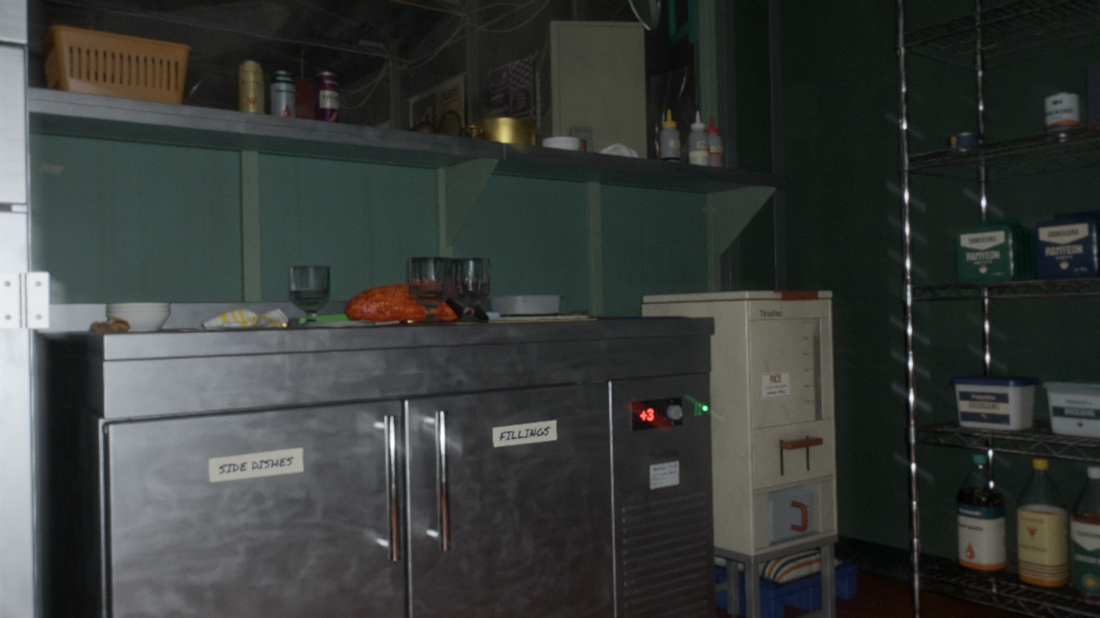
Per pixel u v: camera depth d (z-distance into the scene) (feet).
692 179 9.302
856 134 10.054
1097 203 8.077
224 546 4.588
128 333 4.315
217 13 18.369
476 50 16.746
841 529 10.279
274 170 7.375
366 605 5.042
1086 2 8.128
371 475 5.076
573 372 5.955
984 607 8.695
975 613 8.531
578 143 8.252
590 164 7.994
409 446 5.221
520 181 8.830
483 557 5.504
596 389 6.060
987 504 7.772
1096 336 8.097
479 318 5.922
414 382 5.256
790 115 10.777
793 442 7.180
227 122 6.113
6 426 2.656
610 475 6.119
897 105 9.646
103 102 5.659
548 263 9.011
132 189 6.731
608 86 11.202
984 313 8.780
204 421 4.542
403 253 8.056
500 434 5.593
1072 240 7.165
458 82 17.393
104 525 4.361
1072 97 7.216
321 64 21.071
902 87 7.999
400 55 19.578
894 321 9.708
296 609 4.803
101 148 6.611
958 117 9.104
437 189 8.207
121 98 5.721
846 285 10.184
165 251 6.860
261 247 7.298
